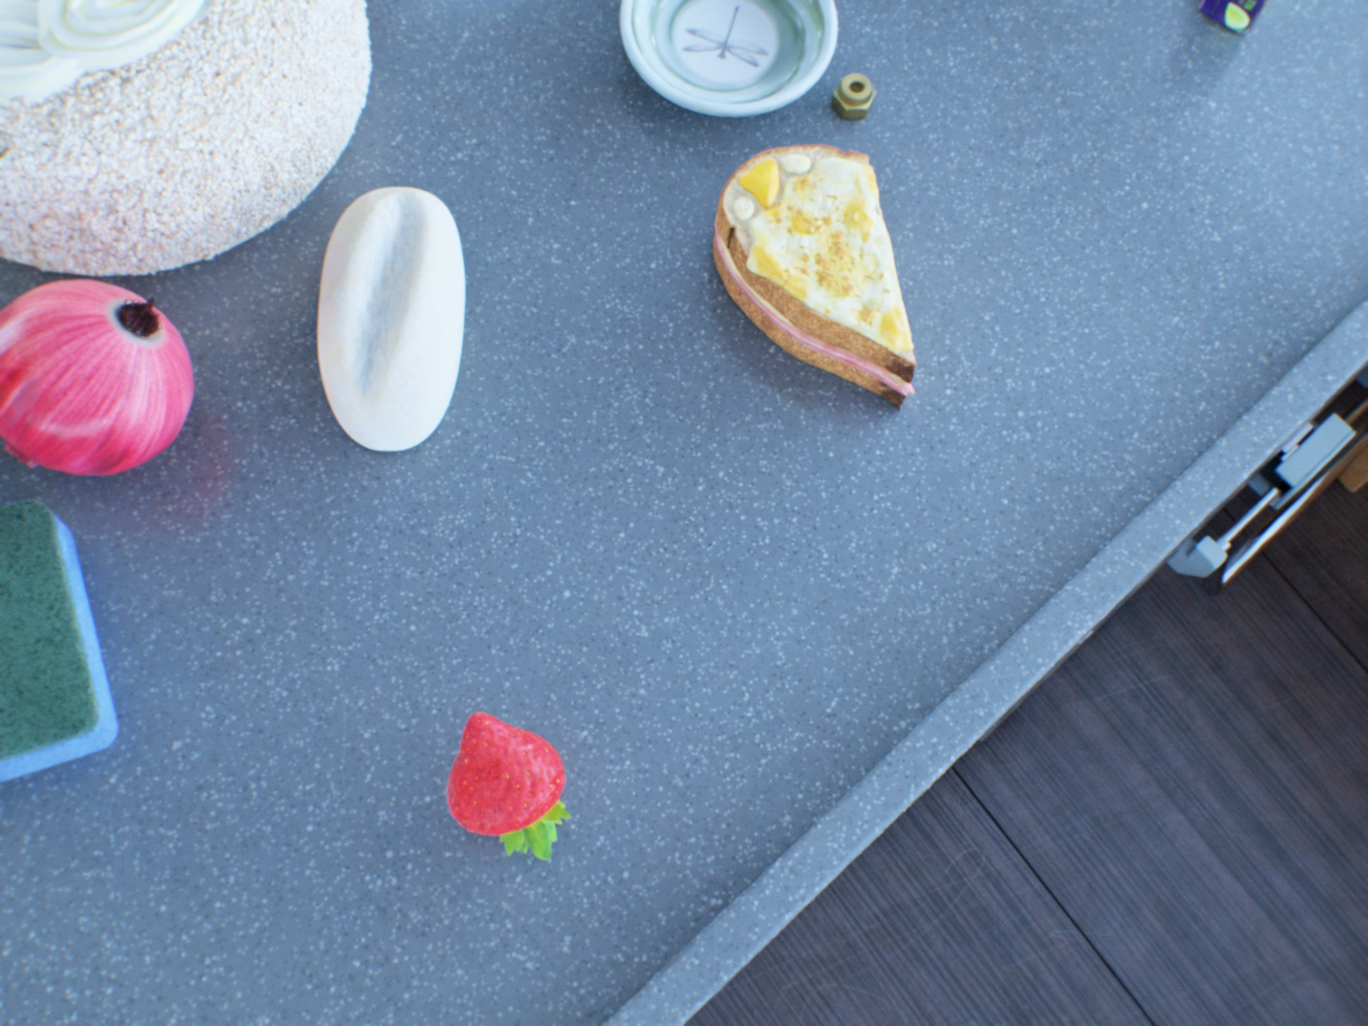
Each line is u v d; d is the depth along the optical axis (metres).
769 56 0.734
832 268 0.657
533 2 0.747
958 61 0.749
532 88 0.731
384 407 0.641
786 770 0.630
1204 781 1.579
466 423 0.673
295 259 0.695
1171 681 1.612
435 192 0.710
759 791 0.626
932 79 0.745
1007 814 1.556
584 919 0.606
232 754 0.620
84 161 0.610
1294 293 0.716
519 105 0.728
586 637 0.644
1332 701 1.614
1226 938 1.527
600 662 0.641
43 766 0.609
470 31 0.740
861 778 0.617
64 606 0.604
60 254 0.671
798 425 0.681
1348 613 1.648
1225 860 1.553
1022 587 0.662
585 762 0.627
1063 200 0.726
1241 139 0.743
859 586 0.658
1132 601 1.639
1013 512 0.673
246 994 0.590
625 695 0.637
